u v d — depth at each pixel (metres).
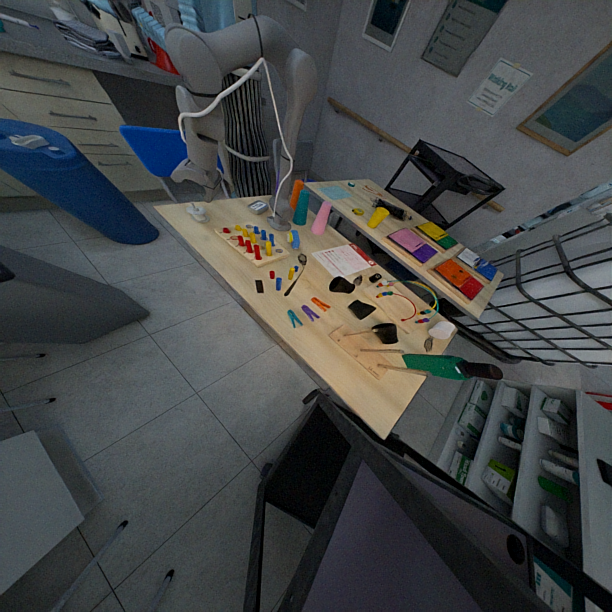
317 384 1.088
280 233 0.706
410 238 0.833
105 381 0.821
